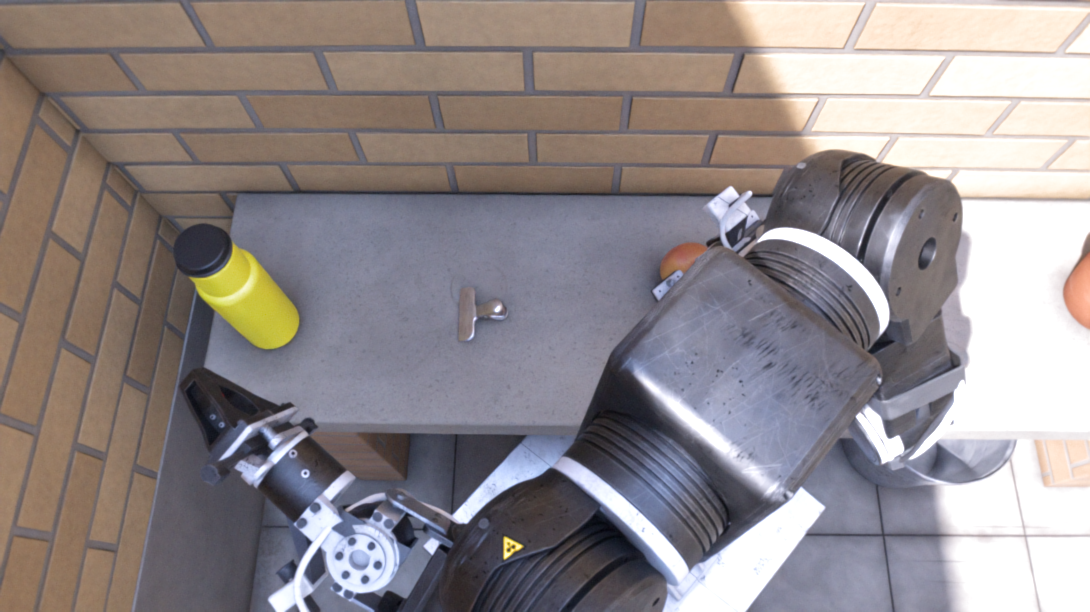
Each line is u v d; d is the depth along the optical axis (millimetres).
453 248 1058
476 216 1076
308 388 984
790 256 454
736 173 1035
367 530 560
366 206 1084
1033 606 1504
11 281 847
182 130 965
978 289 1025
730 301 413
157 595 1166
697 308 411
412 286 1037
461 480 1613
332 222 1075
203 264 788
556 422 964
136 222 1103
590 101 896
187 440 1262
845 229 467
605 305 1023
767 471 378
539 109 912
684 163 1019
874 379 398
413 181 1067
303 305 1028
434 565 575
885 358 541
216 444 555
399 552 566
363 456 1374
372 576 559
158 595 1169
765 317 409
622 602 374
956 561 1539
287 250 1060
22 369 867
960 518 1570
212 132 968
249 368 995
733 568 1091
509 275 1041
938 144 961
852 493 1593
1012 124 920
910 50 808
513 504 409
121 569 1071
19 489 861
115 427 1057
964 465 1478
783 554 1097
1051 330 1002
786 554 1097
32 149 879
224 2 756
